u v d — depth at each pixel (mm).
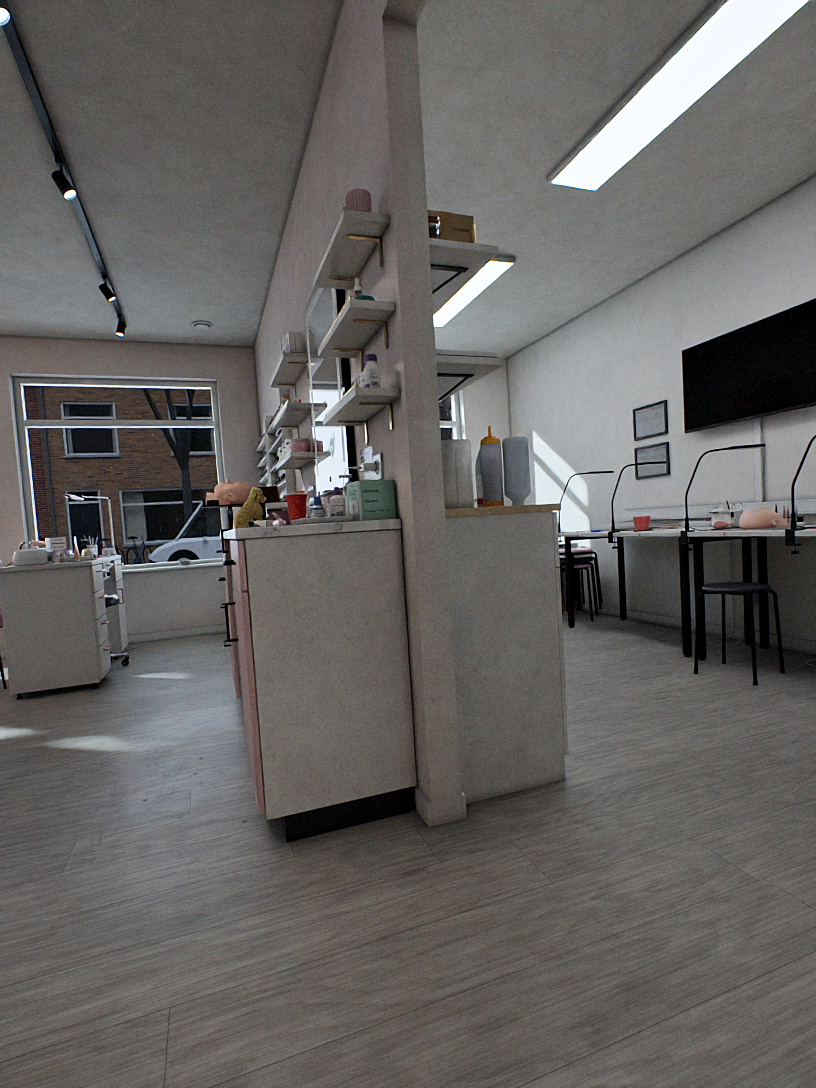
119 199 2782
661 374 4026
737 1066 870
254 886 1390
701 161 2773
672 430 3972
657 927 1169
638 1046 913
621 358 4388
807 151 2747
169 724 2648
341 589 1604
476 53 2046
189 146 2437
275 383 3151
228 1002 1050
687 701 2514
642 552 4337
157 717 2763
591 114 2397
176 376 4885
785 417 3204
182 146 2435
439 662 1606
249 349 5086
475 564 1714
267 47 1965
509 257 3662
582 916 1215
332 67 1979
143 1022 1018
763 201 3179
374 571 1636
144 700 3072
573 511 5107
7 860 1577
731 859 1378
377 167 1619
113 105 2182
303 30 1908
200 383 5042
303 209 2624
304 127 2367
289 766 1568
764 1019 946
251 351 5092
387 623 1655
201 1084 896
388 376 1670
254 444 5125
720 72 2167
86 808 1857
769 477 3322
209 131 2355
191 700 3016
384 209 1591
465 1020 980
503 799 1742
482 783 1744
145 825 1722
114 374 4722
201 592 5007
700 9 1924
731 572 3613
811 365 2972
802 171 2912
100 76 2043
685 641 3255
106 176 2602
